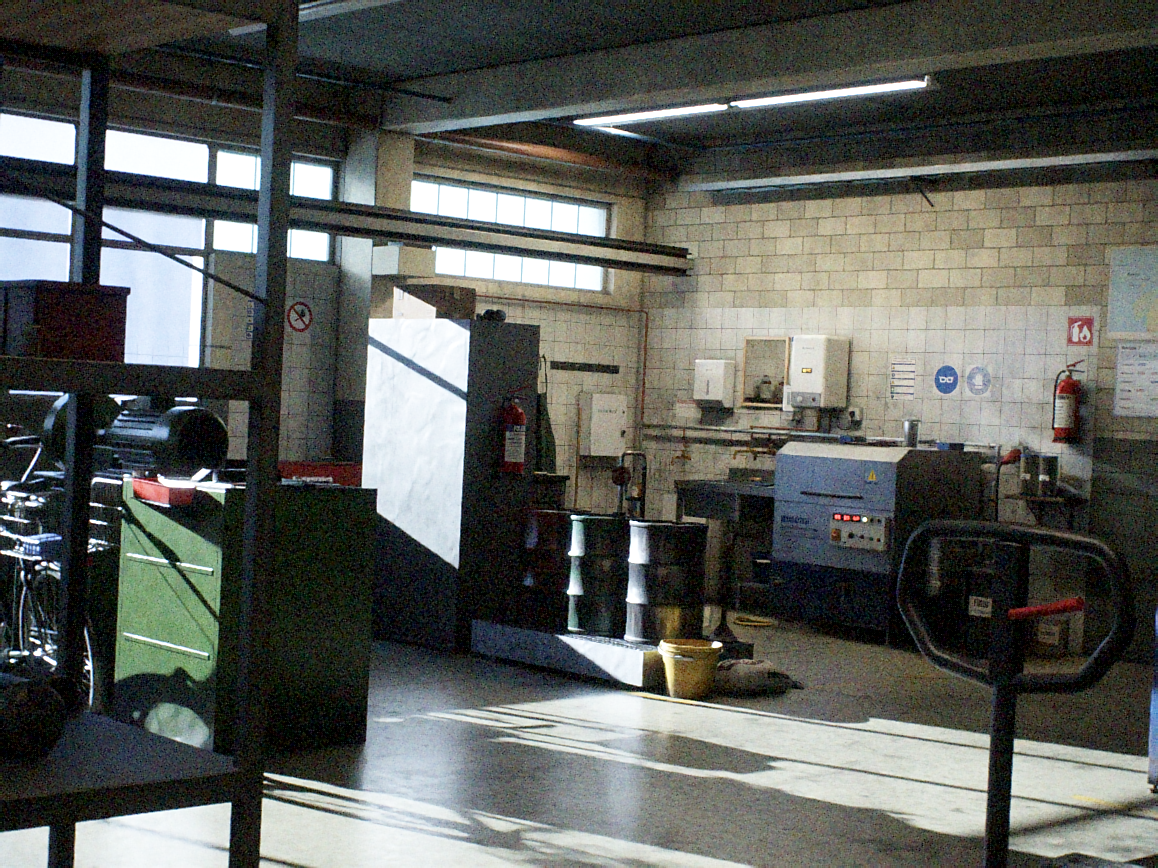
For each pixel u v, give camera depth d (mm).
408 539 10112
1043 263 11361
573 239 12640
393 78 11593
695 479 13480
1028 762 7477
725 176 13333
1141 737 8225
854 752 7510
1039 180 11396
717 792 6590
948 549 11383
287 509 6928
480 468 9864
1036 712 8796
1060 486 11235
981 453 11576
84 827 5616
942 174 11804
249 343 11573
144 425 7788
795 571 11546
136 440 7804
